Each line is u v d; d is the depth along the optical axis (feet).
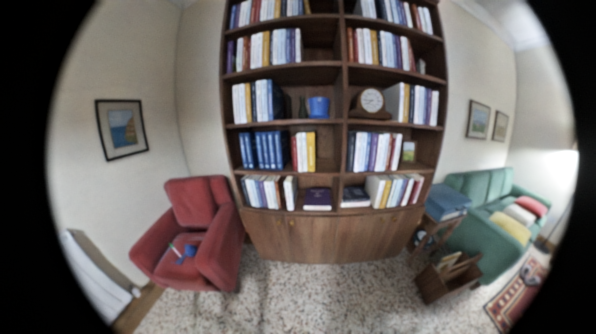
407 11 1.074
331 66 1.508
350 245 2.353
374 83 2.076
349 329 1.179
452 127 2.422
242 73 1.539
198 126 2.810
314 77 1.959
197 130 2.847
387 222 2.115
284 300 1.840
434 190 2.320
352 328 1.189
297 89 2.402
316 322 1.380
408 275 2.043
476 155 2.570
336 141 2.344
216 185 2.607
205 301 1.380
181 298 1.188
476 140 2.422
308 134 1.840
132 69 1.078
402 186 2.021
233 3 1.196
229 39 1.470
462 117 2.292
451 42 1.669
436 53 1.344
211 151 3.014
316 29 1.525
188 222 2.179
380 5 1.120
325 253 2.475
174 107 2.583
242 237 2.950
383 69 1.429
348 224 2.145
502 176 1.871
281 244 2.442
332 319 1.423
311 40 1.842
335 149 2.487
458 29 1.451
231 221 2.532
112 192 0.906
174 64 2.199
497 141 2.214
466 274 1.126
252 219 2.245
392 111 1.852
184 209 2.116
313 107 1.864
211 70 2.345
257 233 2.378
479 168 2.698
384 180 2.033
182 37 1.955
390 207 2.146
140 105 1.505
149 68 1.499
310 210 2.260
